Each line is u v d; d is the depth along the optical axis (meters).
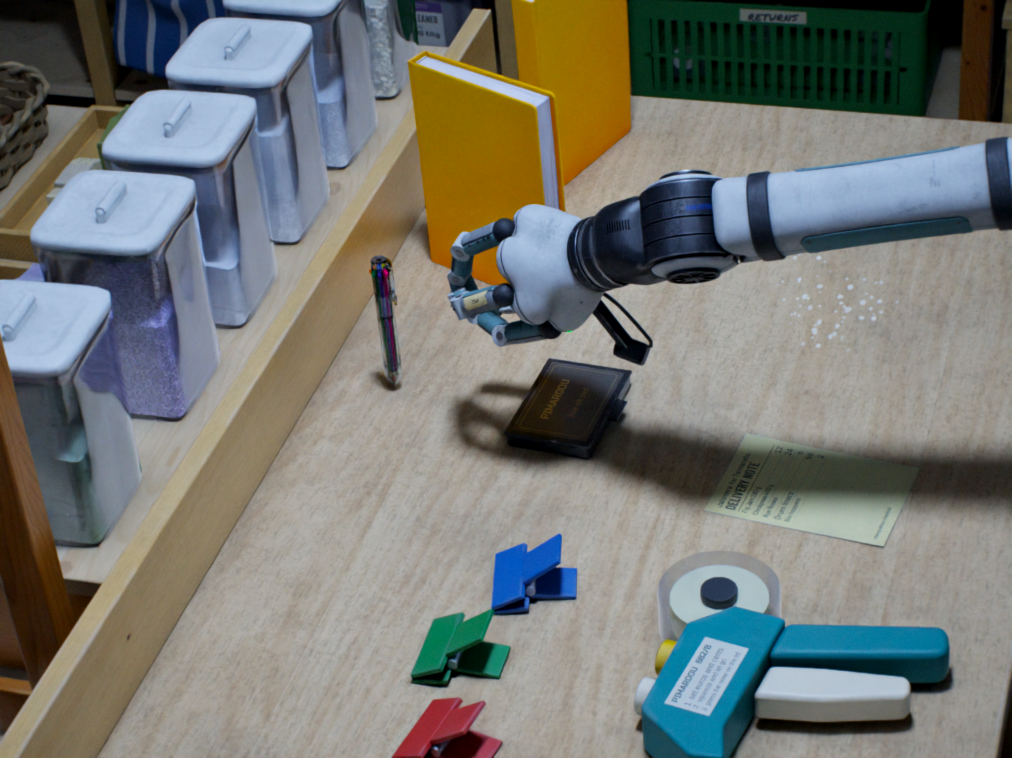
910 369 1.985
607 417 1.943
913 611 1.740
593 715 1.680
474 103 2.027
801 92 3.863
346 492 1.915
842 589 1.766
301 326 1.983
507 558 1.809
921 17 3.722
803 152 2.289
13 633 1.894
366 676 1.733
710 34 3.845
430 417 1.988
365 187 2.133
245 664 1.756
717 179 1.717
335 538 1.868
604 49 2.257
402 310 2.125
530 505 1.880
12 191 2.559
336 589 1.817
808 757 1.628
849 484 1.866
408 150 2.199
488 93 2.007
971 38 3.661
